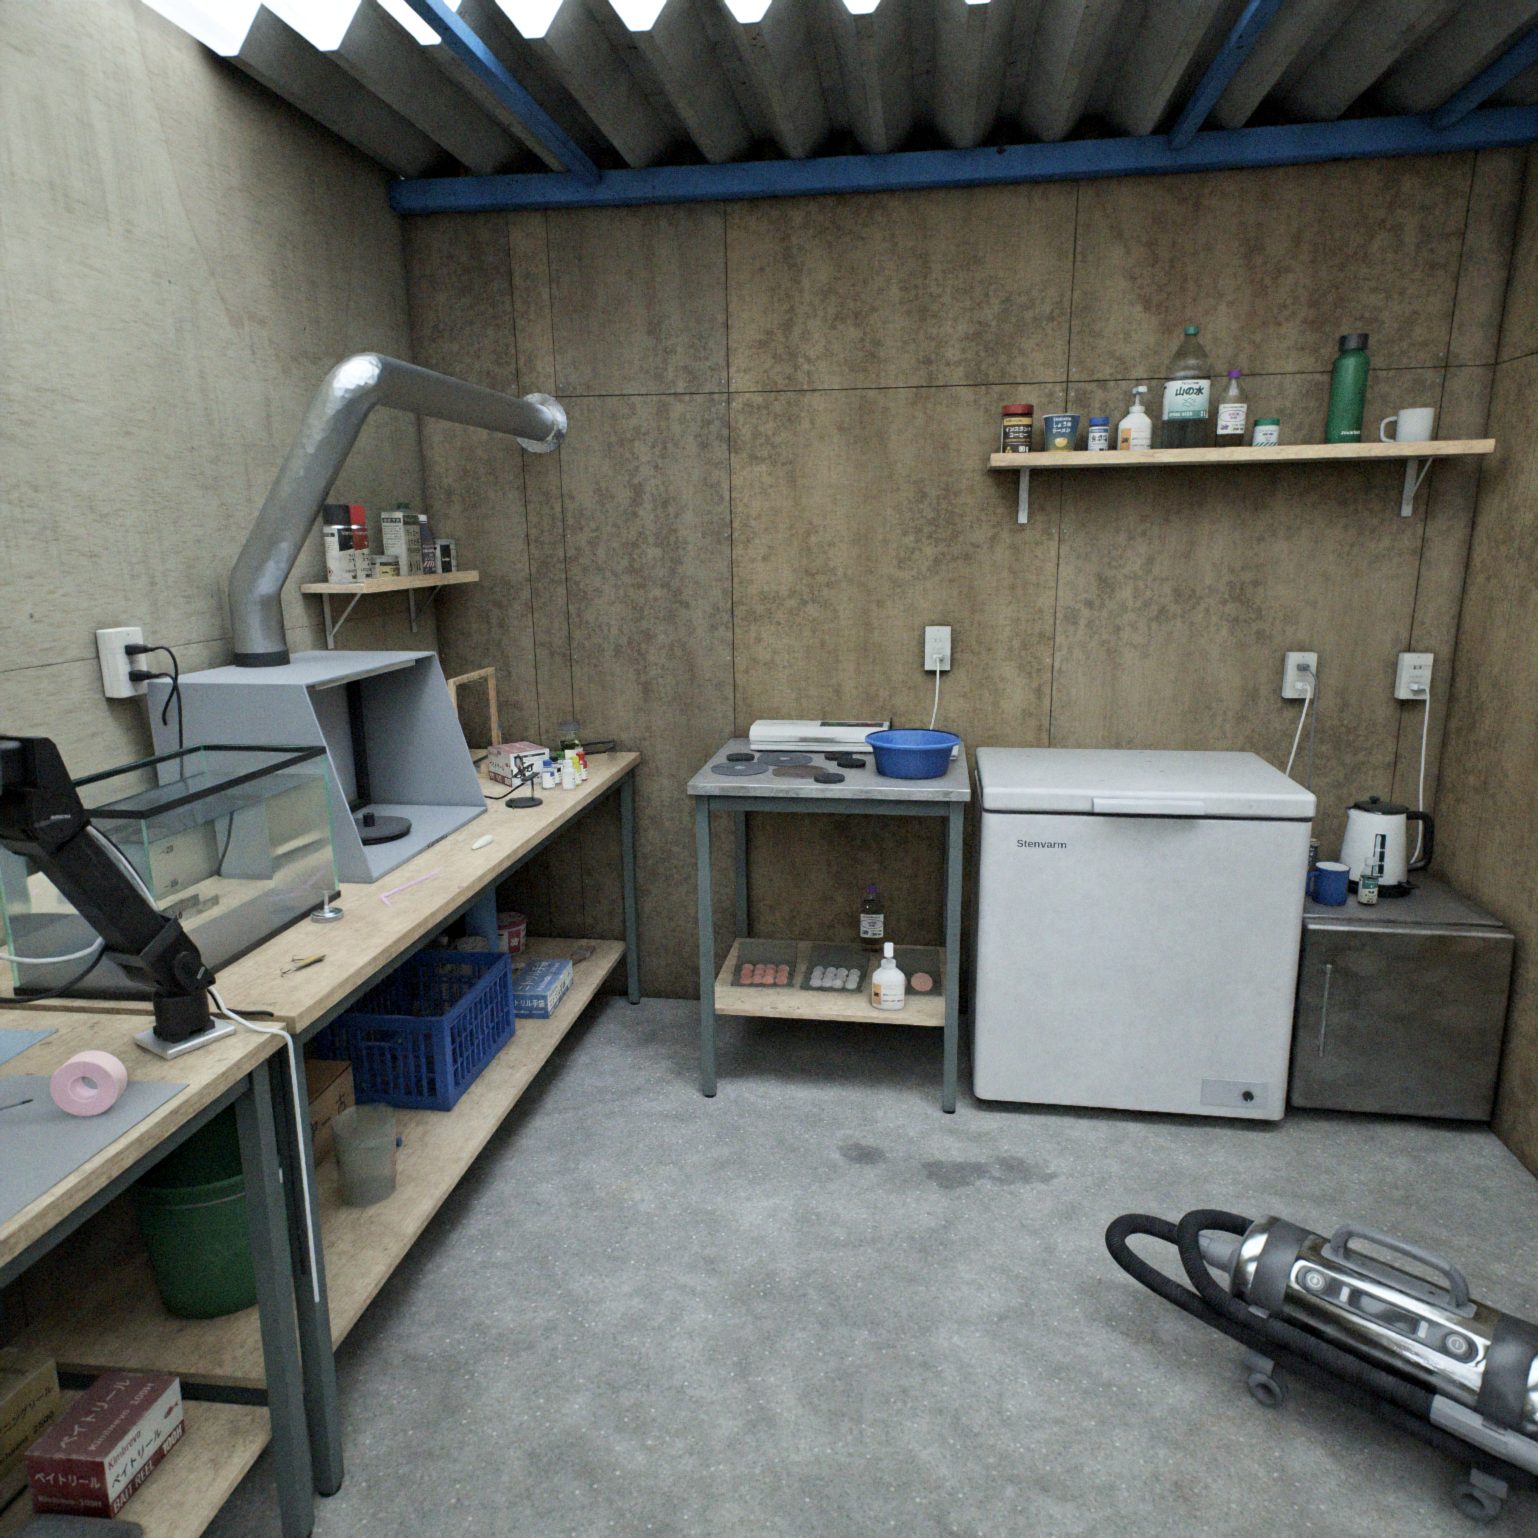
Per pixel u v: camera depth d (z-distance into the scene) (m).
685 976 3.377
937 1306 2.058
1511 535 2.605
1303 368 2.766
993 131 2.808
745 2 1.971
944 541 2.980
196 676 2.086
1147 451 2.684
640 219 2.913
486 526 3.155
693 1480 1.695
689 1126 2.676
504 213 2.959
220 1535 1.625
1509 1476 1.566
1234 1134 2.629
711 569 3.088
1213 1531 1.611
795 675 3.120
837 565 3.036
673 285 2.937
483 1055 2.559
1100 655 2.987
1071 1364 1.918
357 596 2.630
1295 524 2.847
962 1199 2.379
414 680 2.510
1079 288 2.798
